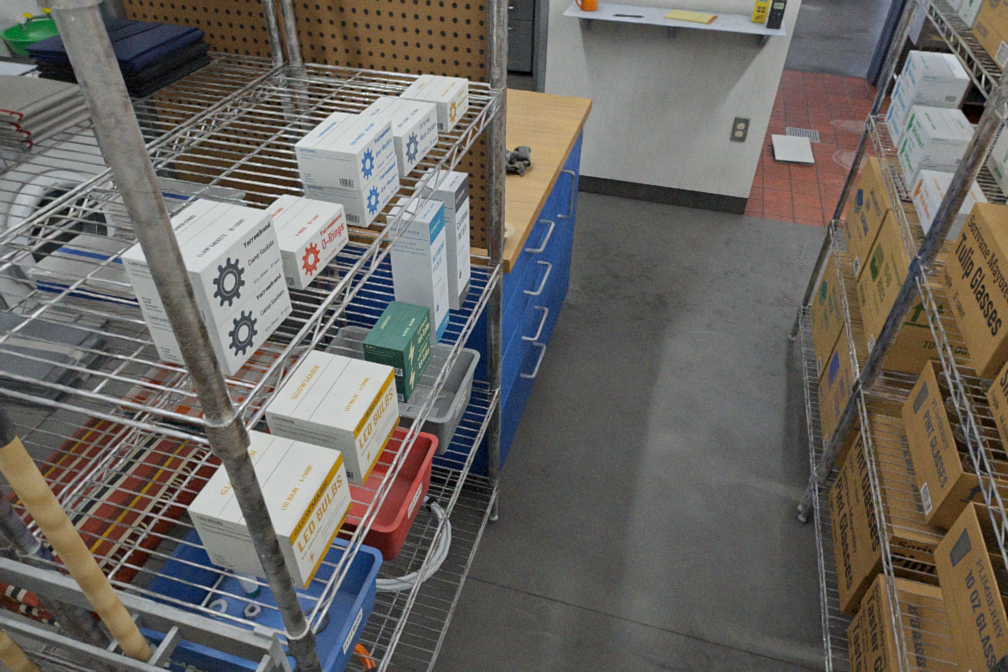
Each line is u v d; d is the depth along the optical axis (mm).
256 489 674
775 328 2855
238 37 1401
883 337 1688
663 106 3358
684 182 3567
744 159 3408
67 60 1184
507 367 1899
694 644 1811
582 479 2228
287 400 993
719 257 3270
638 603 1898
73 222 919
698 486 2214
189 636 827
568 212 2225
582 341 2770
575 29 3249
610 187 3698
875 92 5027
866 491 1671
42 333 1183
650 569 1980
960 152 1722
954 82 1856
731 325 2866
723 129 3347
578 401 2505
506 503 2151
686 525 2098
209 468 1457
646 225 3491
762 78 3157
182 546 1215
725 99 3258
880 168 1966
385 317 1147
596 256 3260
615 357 2697
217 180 969
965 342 1303
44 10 2670
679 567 1986
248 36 1393
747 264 3227
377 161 862
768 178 3922
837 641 1823
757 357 2711
